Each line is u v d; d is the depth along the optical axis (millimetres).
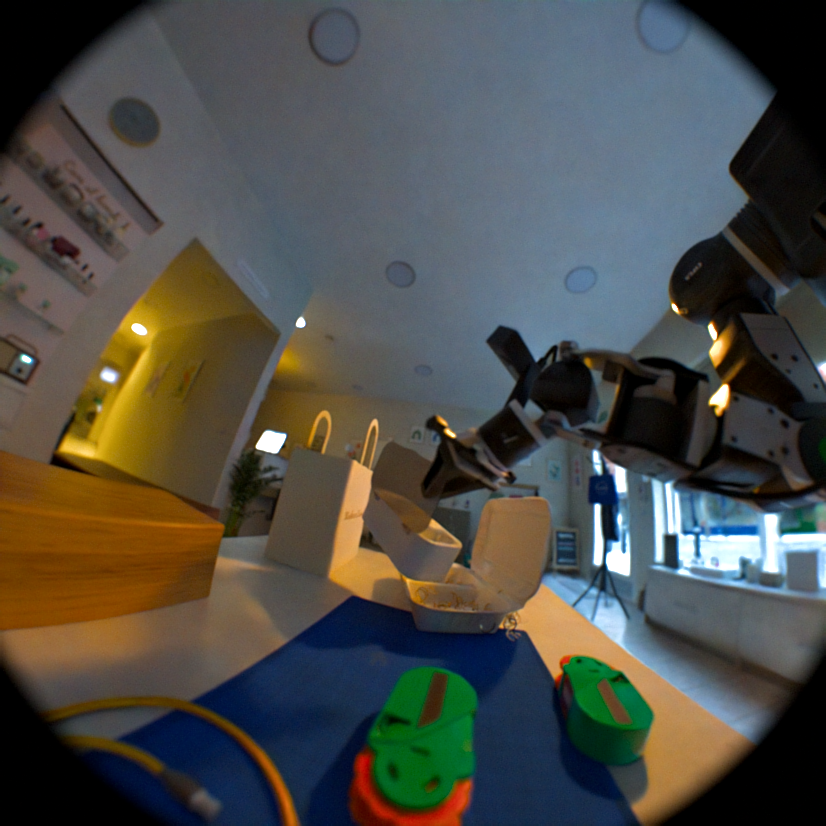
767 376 92
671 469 124
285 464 2619
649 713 59
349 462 428
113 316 790
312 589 292
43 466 97
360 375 4421
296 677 120
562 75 590
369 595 319
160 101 533
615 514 1846
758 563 566
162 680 68
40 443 480
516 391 242
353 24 493
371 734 69
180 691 68
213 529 199
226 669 103
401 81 788
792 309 545
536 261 1772
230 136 1022
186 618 135
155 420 2114
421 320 2780
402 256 2007
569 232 1453
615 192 1066
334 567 381
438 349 3260
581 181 1095
